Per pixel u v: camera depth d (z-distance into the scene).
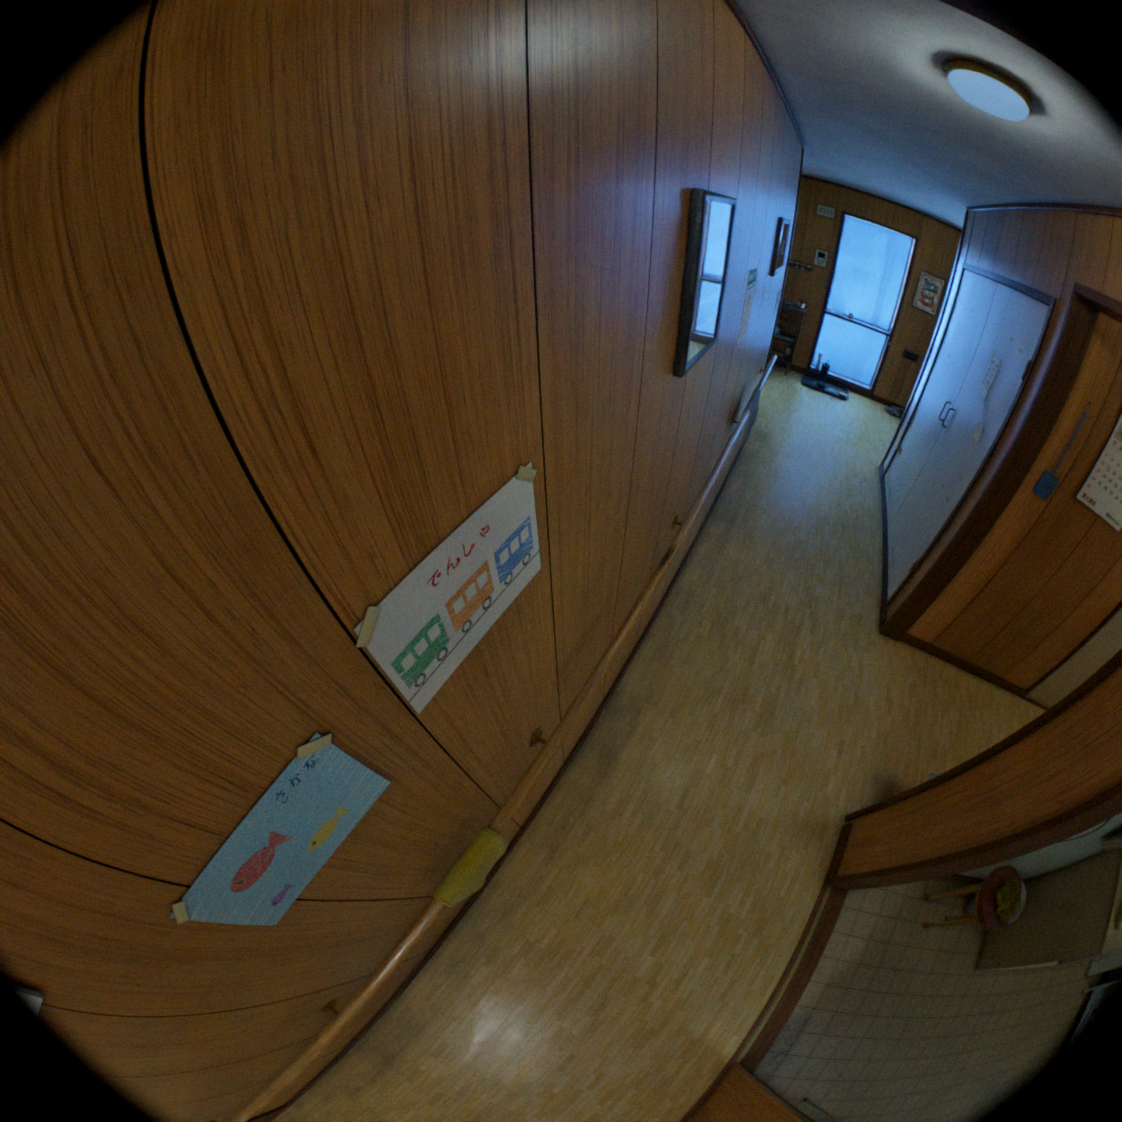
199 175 0.095
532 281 0.368
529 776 0.887
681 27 0.279
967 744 1.504
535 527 0.589
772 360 2.571
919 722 1.647
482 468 0.433
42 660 0.105
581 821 1.503
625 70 0.279
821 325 3.978
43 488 0.096
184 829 0.211
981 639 1.638
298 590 0.282
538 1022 0.917
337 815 0.403
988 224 1.098
